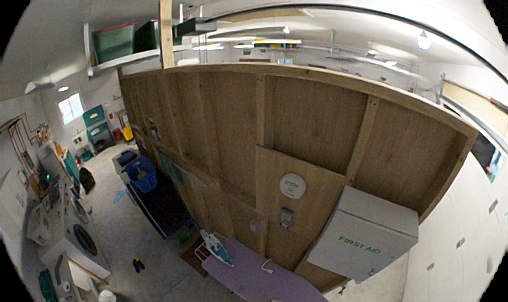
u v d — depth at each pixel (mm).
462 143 237
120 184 2788
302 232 857
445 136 318
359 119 530
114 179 2895
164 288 1323
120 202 2388
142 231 1984
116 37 924
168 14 782
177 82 1080
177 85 1096
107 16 698
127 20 1028
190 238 2019
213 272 960
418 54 1930
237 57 7648
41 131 1496
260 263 1038
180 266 1634
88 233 1389
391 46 2393
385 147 504
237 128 927
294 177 682
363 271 519
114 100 4023
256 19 2223
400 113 420
